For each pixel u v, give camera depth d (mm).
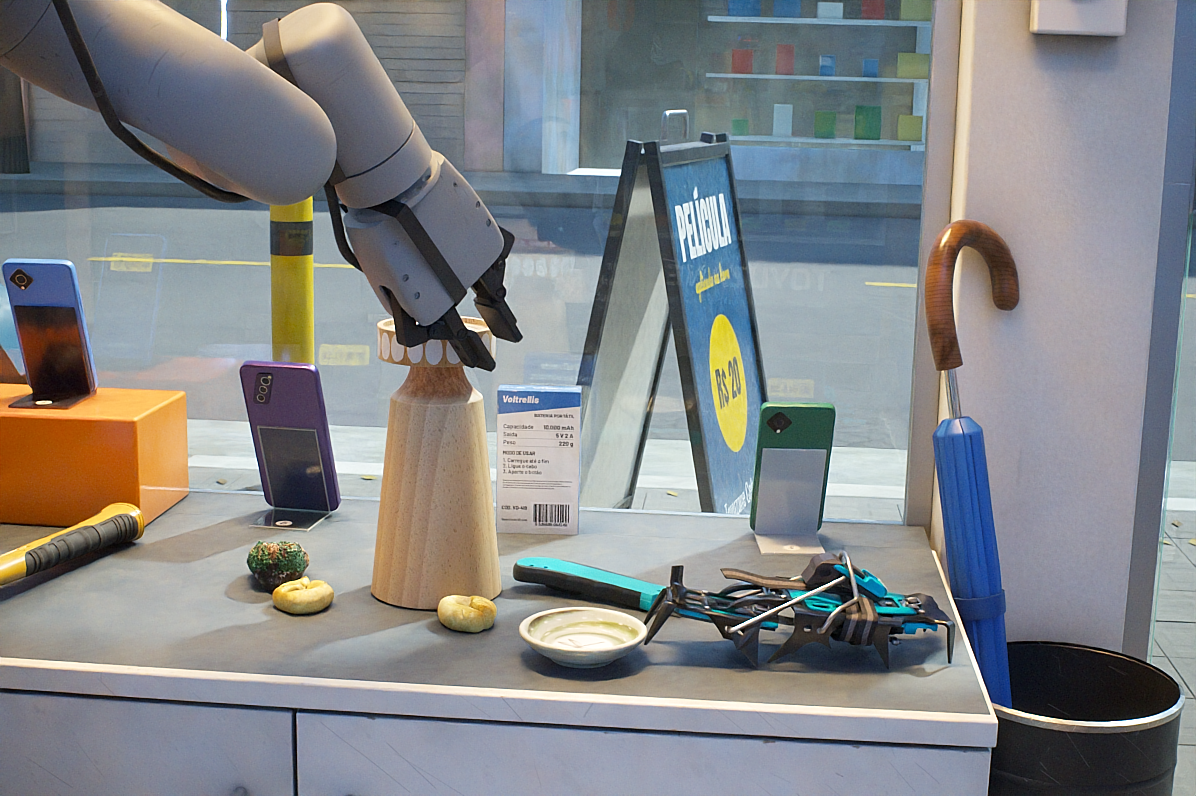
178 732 1180
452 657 1218
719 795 1149
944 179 1542
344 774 1173
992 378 1490
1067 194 1452
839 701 1148
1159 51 1420
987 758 1125
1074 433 1493
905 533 1579
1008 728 1341
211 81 982
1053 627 1530
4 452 1523
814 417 1488
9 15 935
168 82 972
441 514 1314
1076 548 1514
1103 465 1496
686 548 1514
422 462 1310
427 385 1315
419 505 1314
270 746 1175
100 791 1195
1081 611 1525
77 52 930
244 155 1008
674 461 4250
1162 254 1527
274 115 1012
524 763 1158
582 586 1354
